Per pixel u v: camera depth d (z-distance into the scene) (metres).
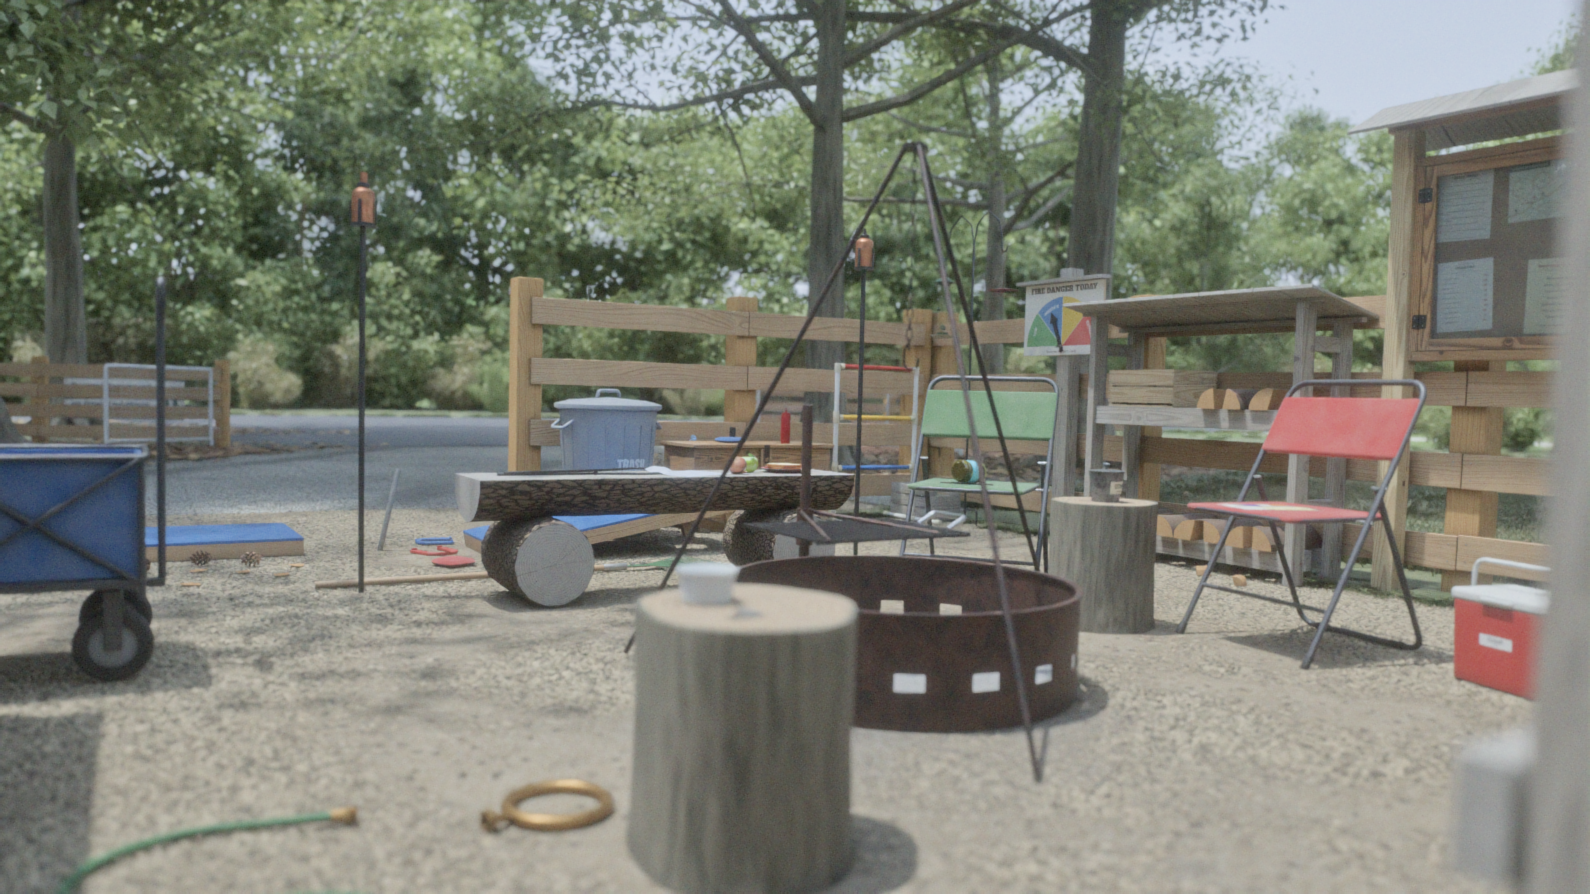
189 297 37.537
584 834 1.836
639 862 1.708
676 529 6.109
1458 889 1.691
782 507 4.367
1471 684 3.007
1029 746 2.177
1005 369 47.392
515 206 38.356
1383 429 3.316
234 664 2.884
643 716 1.718
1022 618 2.503
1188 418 5.079
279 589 3.984
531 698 2.649
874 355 43.458
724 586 1.779
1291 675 3.066
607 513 3.989
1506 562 3.025
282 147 37.125
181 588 3.933
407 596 3.932
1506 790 0.718
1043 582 3.075
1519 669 2.865
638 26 12.321
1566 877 0.700
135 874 1.633
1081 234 12.053
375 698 2.604
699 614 1.702
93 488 2.576
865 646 2.457
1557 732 0.705
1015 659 2.247
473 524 6.059
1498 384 4.240
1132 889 1.678
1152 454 5.720
